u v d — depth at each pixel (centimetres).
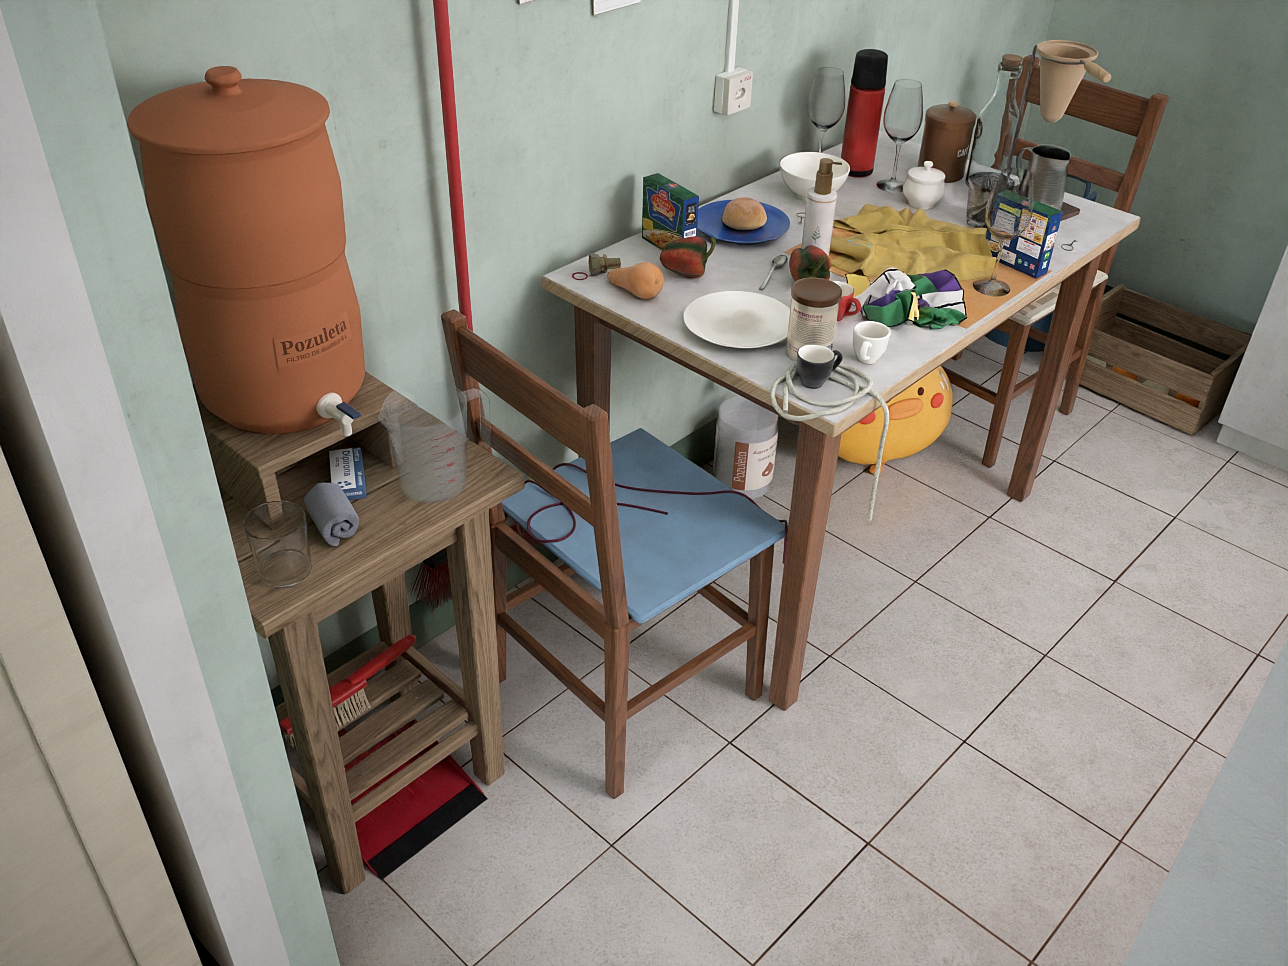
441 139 193.2
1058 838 214.3
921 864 209.2
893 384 194.6
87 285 107.2
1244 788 33.0
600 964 192.6
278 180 142.2
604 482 171.7
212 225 142.3
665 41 222.1
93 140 101.8
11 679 119.4
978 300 217.7
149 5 149.3
